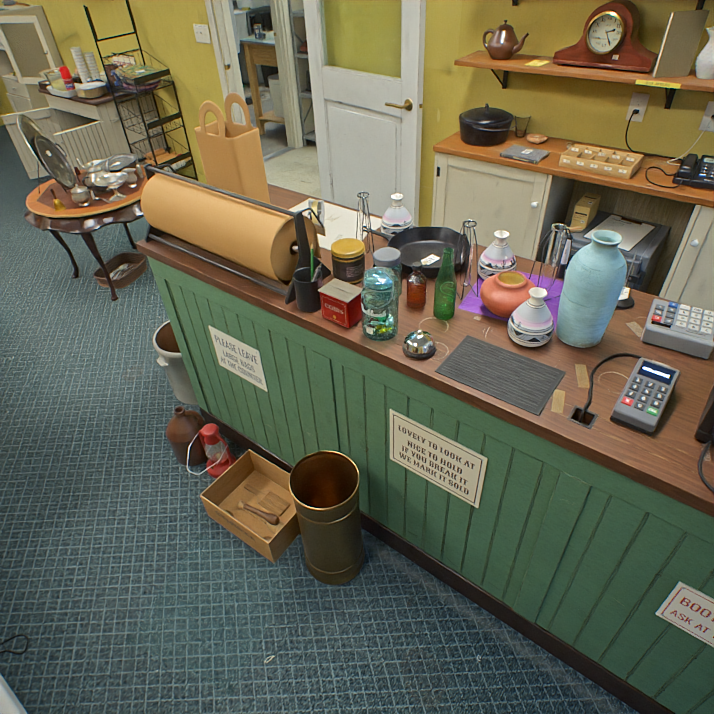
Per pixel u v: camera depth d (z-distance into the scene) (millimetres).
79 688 1632
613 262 1157
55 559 1971
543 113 2589
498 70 2611
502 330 1371
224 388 2115
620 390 1184
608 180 2186
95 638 1745
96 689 1628
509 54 2386
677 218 2453
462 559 1677
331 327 1418
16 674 1672
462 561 1682
